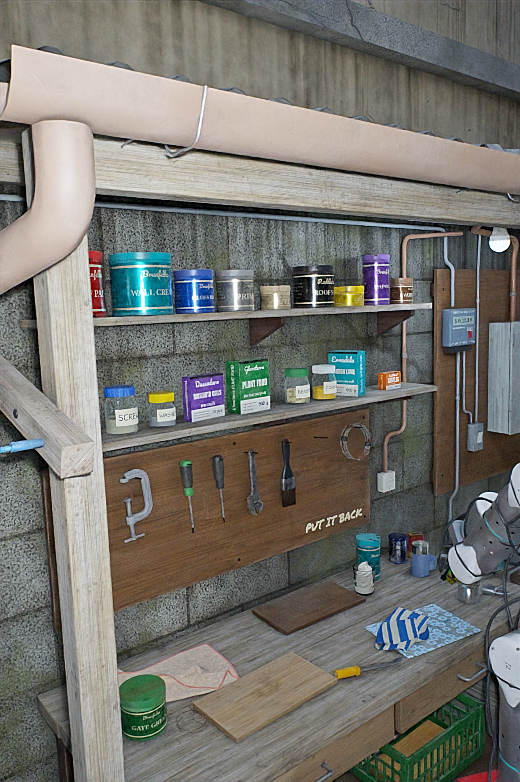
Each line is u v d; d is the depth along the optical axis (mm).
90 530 895
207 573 1941
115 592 1750
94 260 1475
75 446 734
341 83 2339
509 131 3043
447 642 1833
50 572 1632
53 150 603
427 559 2269
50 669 1673
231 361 1839
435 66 2561
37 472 1606
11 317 1533
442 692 1801
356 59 2376
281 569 2159
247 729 1471
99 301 1495
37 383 1586
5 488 1559
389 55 2428
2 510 1559
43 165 608
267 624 1976
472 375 2703
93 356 875
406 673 1693
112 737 946
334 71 2312
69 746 1488
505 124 3017
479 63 2718
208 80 1988
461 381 2657
